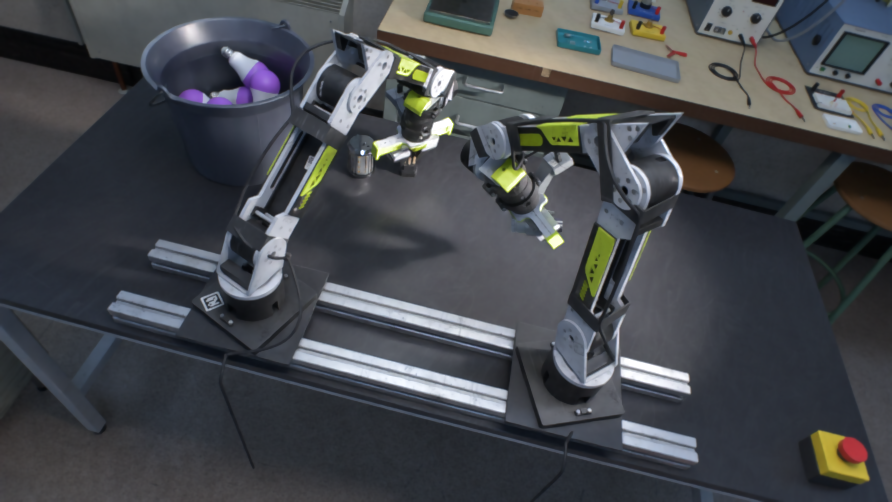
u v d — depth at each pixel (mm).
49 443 1387
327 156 773
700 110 1236
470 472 1500
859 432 939
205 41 1090
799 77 1389
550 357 821
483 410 832
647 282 1096
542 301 1026
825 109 1288
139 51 2100
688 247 1181
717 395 947
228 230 767
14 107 2177
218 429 1476
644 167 575
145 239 986
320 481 1428
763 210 2263
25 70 2337
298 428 1510
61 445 1389
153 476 1375
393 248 1058
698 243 1194
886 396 1870
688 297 1086
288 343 842
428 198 1162
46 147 2059
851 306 2132
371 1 1902
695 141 1604
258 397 1550
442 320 924
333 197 1123
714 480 845
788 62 1437
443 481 1474
